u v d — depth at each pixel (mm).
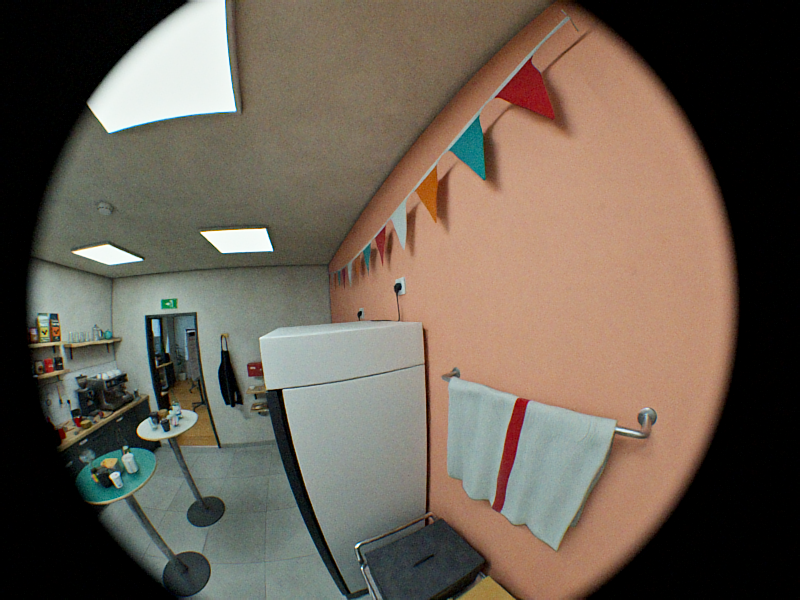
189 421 1140
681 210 92
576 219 284
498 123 392
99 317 1218
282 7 150
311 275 2915
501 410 402
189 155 541
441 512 681
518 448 340
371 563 386
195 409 3004
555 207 322
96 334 1098
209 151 574
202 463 1649
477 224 540
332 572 506
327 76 408
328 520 558
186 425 1070
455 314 659
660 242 140
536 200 360
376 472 665
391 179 1012
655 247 150
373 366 695
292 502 1417
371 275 1365
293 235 1751
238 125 507
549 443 274
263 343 553
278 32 219
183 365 4921
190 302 2138
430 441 797
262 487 1549
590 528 154
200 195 841
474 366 582
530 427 329
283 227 1547
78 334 821
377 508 650
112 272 1328
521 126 336
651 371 157
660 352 146
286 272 2764
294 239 1852
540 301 385
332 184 1069
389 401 711
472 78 408
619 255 215
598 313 262
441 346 733
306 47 290
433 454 772
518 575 240
